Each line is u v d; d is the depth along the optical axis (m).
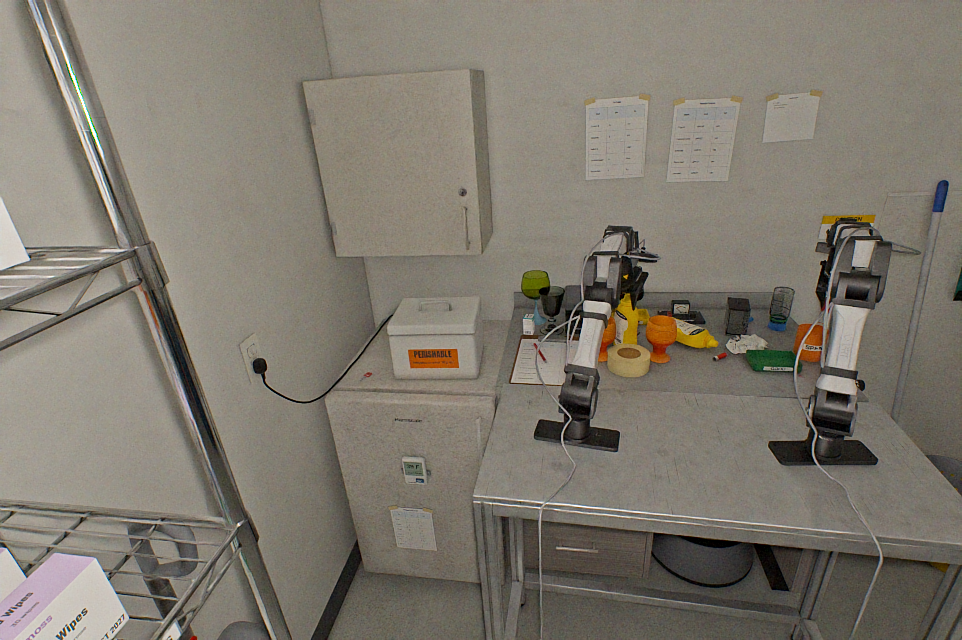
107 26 0.885
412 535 1.767
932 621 0.983
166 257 1.020
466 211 1.589
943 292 1.723
